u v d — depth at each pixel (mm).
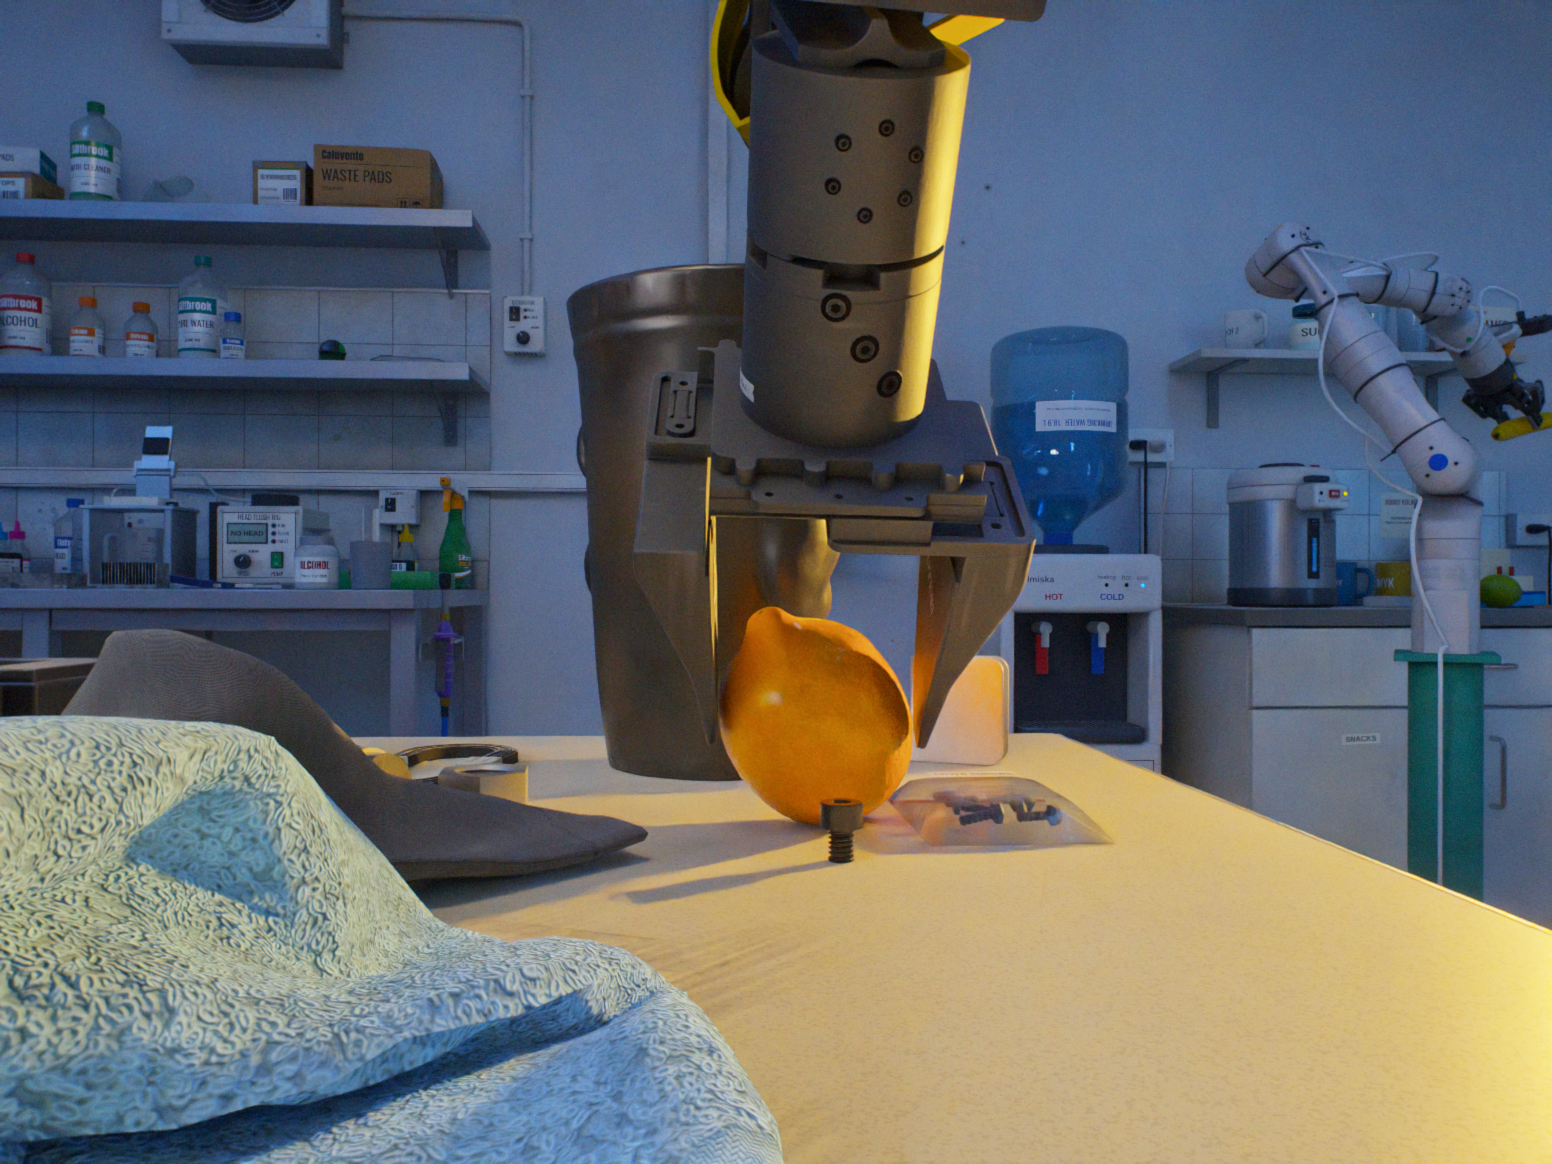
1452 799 1754
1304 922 290
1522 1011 229
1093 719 2306
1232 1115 183
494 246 2484
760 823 411
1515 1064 203
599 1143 148
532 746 610
